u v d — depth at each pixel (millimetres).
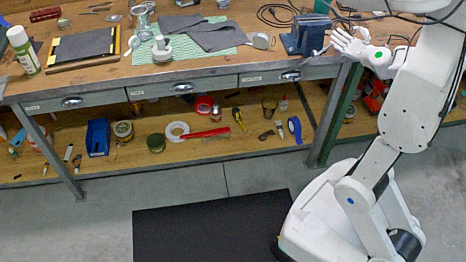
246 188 1858
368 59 1057
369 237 1172
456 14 574
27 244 1586
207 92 2050
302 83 2122
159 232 1675
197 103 1858
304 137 1843
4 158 1696
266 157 1994
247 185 1871
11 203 1732
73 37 1242
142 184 1856
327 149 1827
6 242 1580
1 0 1365
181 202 1793
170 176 1895
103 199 1786
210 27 1313
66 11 1429
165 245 1632
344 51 1181
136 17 1260
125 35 1295
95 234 1653
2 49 1214
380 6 518
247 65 1197
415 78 698
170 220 1721
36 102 1160
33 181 1622
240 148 1787
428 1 430
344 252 1251
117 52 1181
